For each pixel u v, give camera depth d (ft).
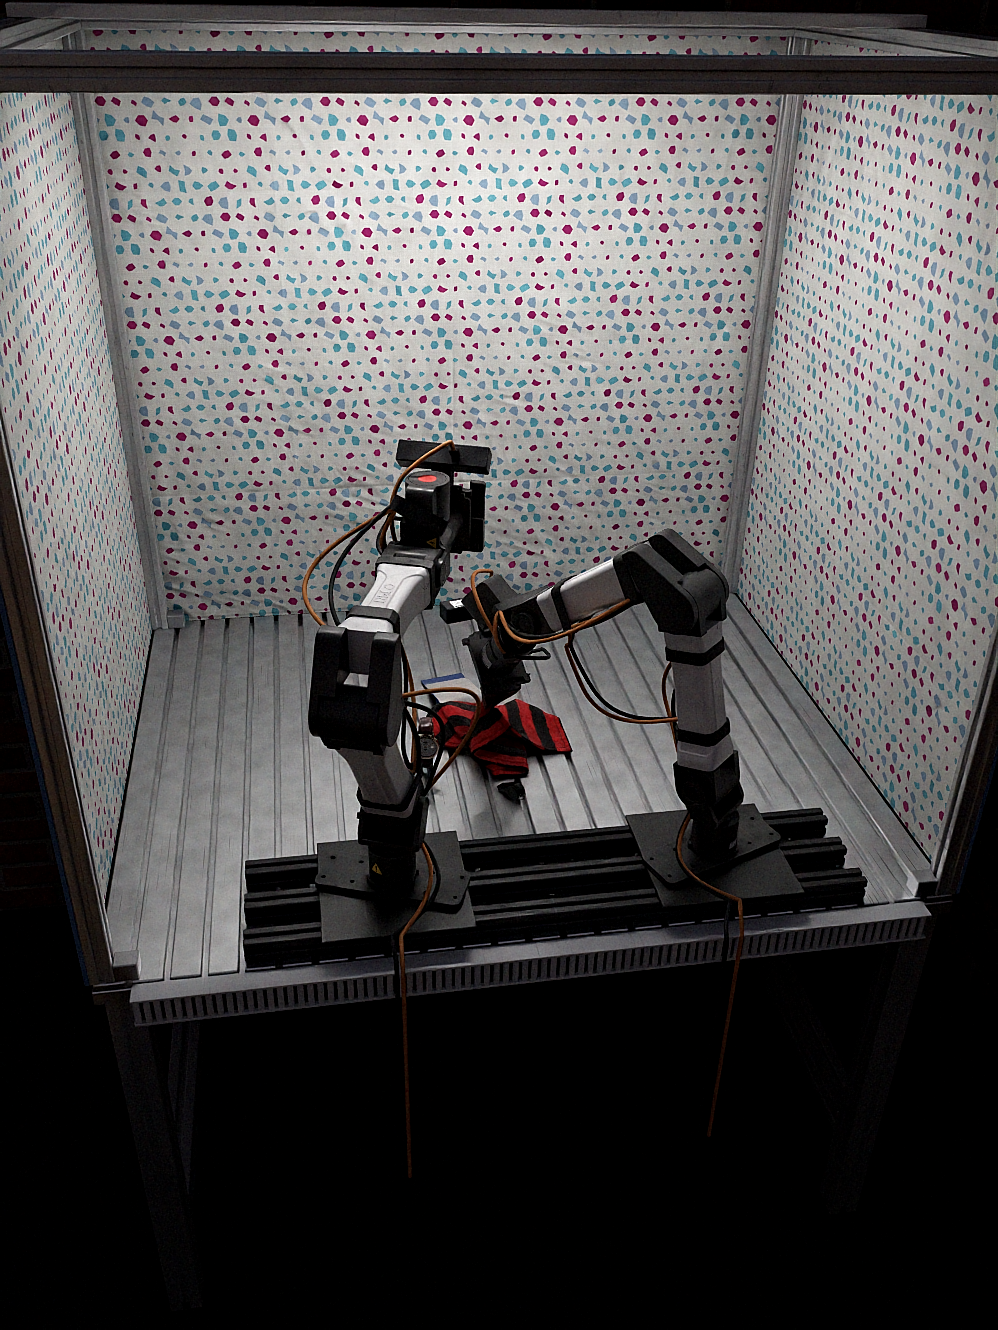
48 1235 6.479
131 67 3.186
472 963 4.965
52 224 5.129
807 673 6.831
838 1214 6.597
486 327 6.800
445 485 4.894
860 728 6.204
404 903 5.084
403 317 6.693
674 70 3.412
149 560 7.108
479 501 5.313
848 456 6.123
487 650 5.764
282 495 7.116
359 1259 6.391
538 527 7.505
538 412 7.114
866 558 6.003
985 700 4.839
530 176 6.419
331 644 4.198
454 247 6.544
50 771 4.260
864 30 5.447
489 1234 6.529
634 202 6.579
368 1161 6.910
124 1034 5.016
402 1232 6.530
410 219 6.431
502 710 6.425
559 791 5.982
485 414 7.065
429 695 6.735
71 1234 6.486
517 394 7.035
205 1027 7.748
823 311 6.295
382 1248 6.447
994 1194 6.795
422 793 5.065
